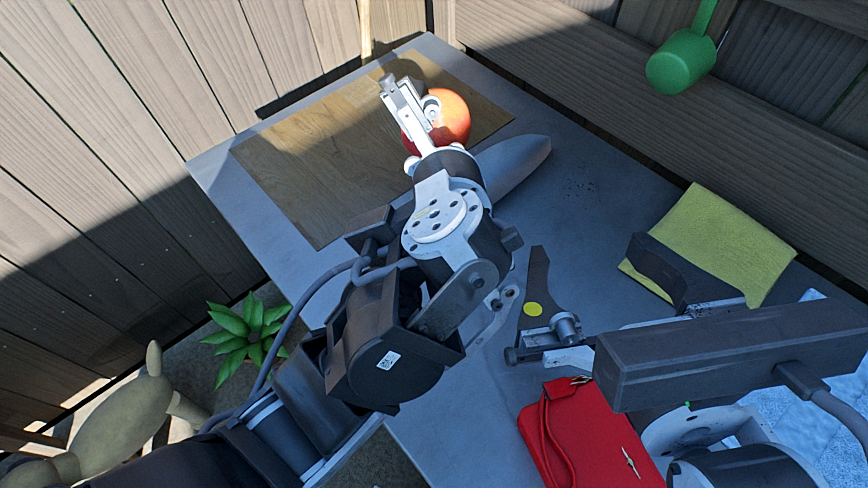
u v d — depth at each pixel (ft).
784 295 1.758
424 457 1.512
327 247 1.994
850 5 1.311
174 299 4.516
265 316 4.433
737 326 0.690
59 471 3.332
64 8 2.578
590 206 2.040
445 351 0.924
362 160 2.264
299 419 1.036
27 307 3.560
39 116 2.823
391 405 1.026
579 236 1.956
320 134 2.383
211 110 3.530
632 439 1.418
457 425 1.562
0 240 3.126
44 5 2.514
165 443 4.379
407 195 2.131
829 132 1.680
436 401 1.609
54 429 4.508
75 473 3.418
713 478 0.685
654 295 1.787
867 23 1.305
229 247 4.559
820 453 1.444
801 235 1.821
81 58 2.777
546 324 0.967
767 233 1.768
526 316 0.985
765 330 0.678
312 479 1.071
